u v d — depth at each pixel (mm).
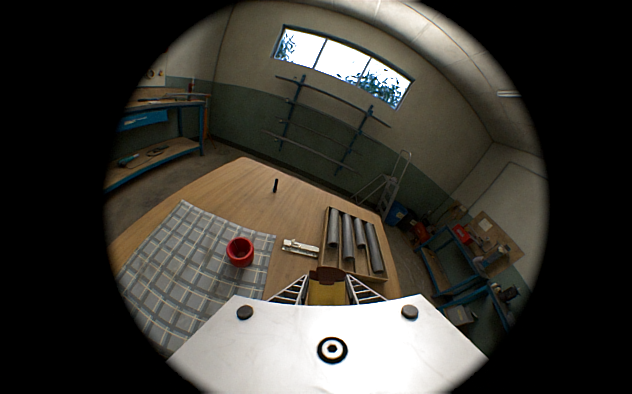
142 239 120
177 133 1217
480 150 1412
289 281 236
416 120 1482
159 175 880
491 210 1177
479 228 1312
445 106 1227
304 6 630
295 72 1301
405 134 1646
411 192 2227
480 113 1014
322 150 2005
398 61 1029
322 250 303
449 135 1466
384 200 2144
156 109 523
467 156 1561
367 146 1868
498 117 754
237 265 198
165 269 124
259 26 797
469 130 1300
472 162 1590
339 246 349
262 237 284
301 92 1483
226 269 193
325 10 674
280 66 1242
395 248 1856
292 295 77
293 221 368
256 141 2000
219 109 1627
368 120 1629
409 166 1939
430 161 1806
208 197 284
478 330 657
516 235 713
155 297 85
